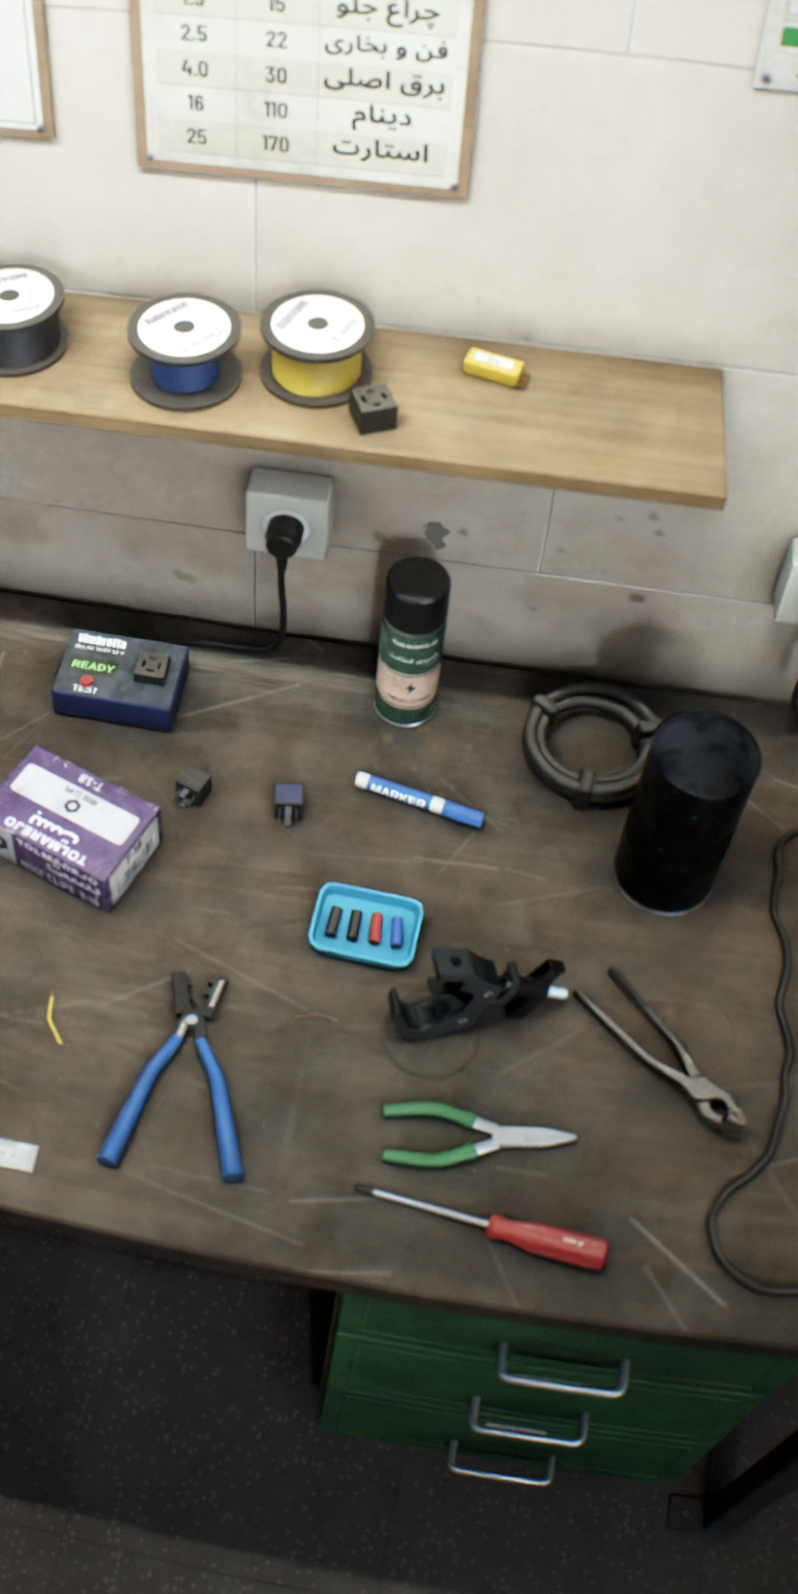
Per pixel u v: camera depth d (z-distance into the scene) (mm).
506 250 1366
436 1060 1370
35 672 1729
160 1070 1366
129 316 1477
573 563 1598
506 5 1213
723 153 1251
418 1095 1346
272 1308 1980
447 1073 1360
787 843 1517
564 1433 1601
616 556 1577
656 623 1628
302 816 1575
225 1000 1426
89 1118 1343
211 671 1721
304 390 1373
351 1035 1393
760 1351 1167
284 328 1366
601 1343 1360
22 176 1436
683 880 1423
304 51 1277
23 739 1661
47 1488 1805
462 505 1580
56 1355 1940
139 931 1484
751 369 1387
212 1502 1786
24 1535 1758
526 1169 1287
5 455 1687
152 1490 1800
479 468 1313
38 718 1681
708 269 1328
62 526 1742
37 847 1492
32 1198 1288
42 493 1713
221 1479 1809
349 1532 1749
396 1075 1361
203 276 1464
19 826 1508
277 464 1602
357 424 1345
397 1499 1777
